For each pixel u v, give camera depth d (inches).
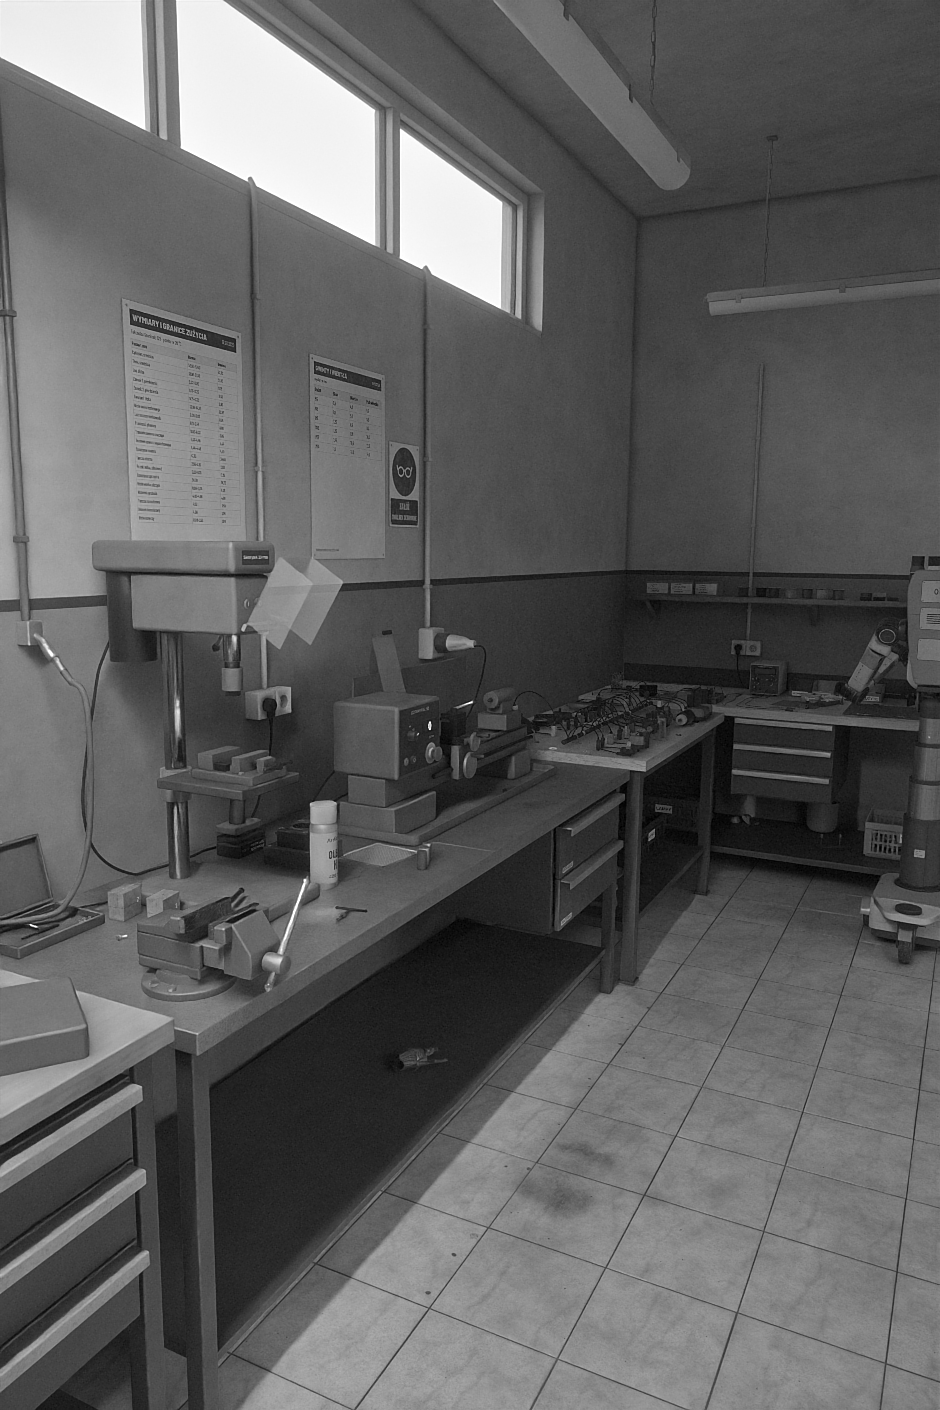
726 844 197.61
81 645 90.36
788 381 205.61
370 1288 89.35
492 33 138.16
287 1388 78.66
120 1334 83.90
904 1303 88.12
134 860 98.24
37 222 82.86
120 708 95.09
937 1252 94.57
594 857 134.86
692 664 222.35
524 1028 122.84
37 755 87.02
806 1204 101.35
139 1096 60.18
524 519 174.55
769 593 205.04
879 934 166.81
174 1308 77.28
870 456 200.57
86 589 90.37
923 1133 113.90
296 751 120.55
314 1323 85.27
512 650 174.36
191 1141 68.02
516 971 139.36
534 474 176.86
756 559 213.16
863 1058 130.62
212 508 104.00
